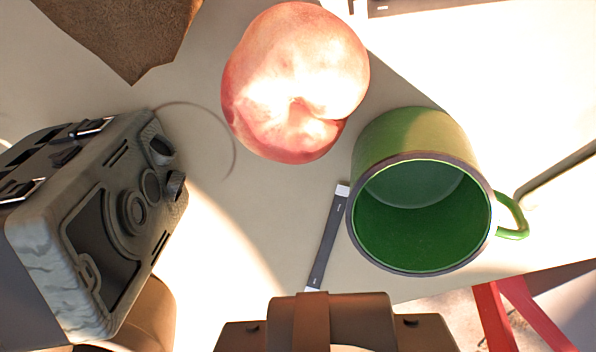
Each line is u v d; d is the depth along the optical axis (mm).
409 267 343
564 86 353
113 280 310
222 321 489
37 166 331
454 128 349
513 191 392
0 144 425
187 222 440
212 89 382
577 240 405
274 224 431
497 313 931
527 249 414
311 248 438
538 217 400
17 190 292
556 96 356
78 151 337
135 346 382
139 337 389
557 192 384
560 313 1021
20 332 301
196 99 387
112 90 391
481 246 324
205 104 388
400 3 333
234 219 433
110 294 306
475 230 335
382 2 334
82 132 359
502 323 911
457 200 378
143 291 444
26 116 410
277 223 430
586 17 333
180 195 404
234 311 481
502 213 402
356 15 342
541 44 342
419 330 209
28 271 280
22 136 419
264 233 437
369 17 341
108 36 287
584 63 345
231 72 308
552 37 340
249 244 444
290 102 311
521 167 382
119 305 309
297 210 422
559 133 368
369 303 196
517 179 387
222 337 215
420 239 368
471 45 347
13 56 388
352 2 342
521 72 351
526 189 390
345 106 304
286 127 304
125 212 327
